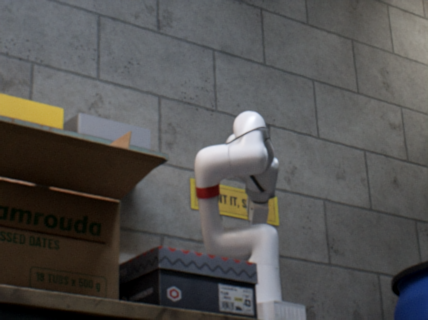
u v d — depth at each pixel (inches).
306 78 149.39
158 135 128.88
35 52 122.58
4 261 87.20
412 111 161.12
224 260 97.17
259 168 106.76
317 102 148.81
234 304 96.06
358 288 139.31
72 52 125.87
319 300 134.27
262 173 115.54
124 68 129.79
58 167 90.71
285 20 151.56
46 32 124.69
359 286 139.57
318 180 142.74
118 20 132.27
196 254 95.43
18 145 87.20
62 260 90.56
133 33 132.94
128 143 100.24
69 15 127.81
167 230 124.04
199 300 93.79
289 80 147.08
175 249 94.18
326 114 148.96
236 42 143.62
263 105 142.00
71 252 91.41
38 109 111.94
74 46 126.41
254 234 107.02
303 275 134.29
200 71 137.40
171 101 132.32
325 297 135.10
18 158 88.55
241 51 143.52
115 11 132.56
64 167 90.90
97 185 94.01
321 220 140.10
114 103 126.69
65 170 91.26
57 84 122.69
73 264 91.06
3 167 89.06
